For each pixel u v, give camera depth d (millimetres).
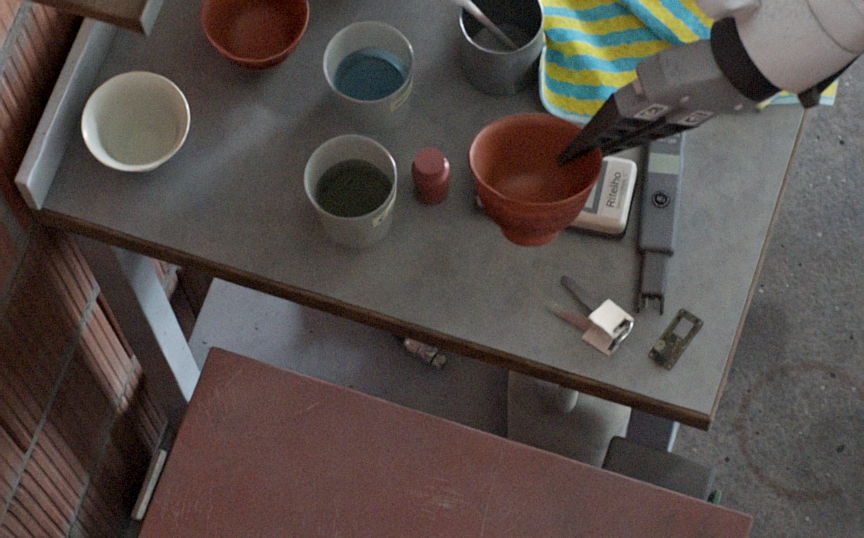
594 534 1774
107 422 2476
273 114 1927
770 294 2784
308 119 1924
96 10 1389
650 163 1879
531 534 1776
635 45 1933
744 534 1770
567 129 1541
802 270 2792
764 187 1890
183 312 2663
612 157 1873
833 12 1375
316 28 1953
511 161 1557
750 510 2694
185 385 2444
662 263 1852
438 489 1791
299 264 1881
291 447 1807
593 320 1846
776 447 2719
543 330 1855
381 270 1877
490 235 1884
